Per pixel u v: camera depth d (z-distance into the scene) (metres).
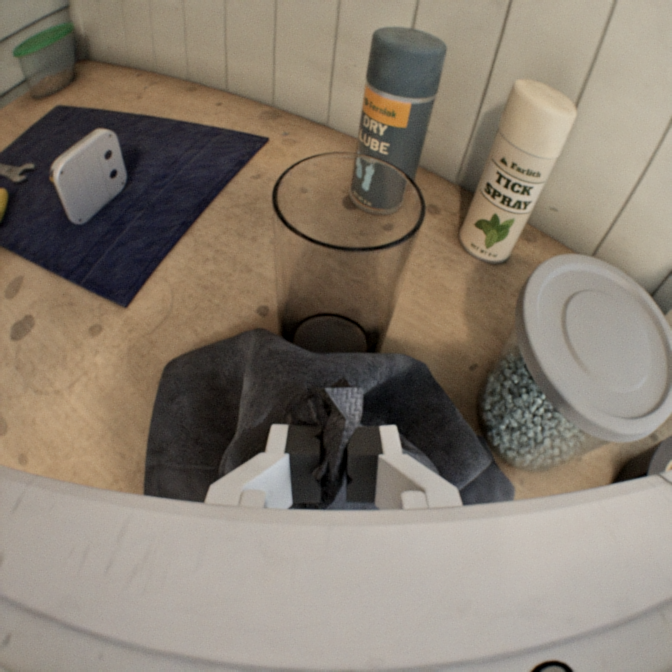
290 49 0.428
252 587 0.062
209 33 0.461
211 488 0.097
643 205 0.327
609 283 0.240
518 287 0.374
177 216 0.380
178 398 0.249
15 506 0.069
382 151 0.346
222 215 0.389
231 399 0.273
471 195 0.437
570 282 0.236
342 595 0.061
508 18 0.281
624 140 0.298
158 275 0.347
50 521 0.068
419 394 0.265
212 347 0.290
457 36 0.322
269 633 0.053
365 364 0.228
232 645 0.050
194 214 0.382
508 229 0.349
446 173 0.447
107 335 0.312
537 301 0.220
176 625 0.052
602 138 0.311
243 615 0.056
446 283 0.367
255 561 0.068
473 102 0.367
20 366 0.287
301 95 0.473
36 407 0.272
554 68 0.292
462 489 0.251
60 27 0.493
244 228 0.382
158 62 0.548
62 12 0.528
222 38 0.459
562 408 0.194
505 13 0.279
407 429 0.259
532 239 0.411
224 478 0.101
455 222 0.411
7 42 0.466
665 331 0.219
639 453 0.293
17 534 0.062
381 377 0.233
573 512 0.076
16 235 0.357
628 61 0.242
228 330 0.325
